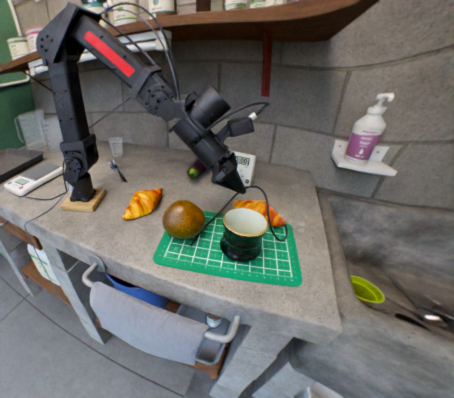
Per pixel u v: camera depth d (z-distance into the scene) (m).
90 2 0.563
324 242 0.390
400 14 0.431
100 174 0.720
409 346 0.284
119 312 0.345
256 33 0.462
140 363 0.921
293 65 0.555
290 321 0.276
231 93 0.697
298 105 0.608
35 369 0.865
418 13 0.426
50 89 0.998
